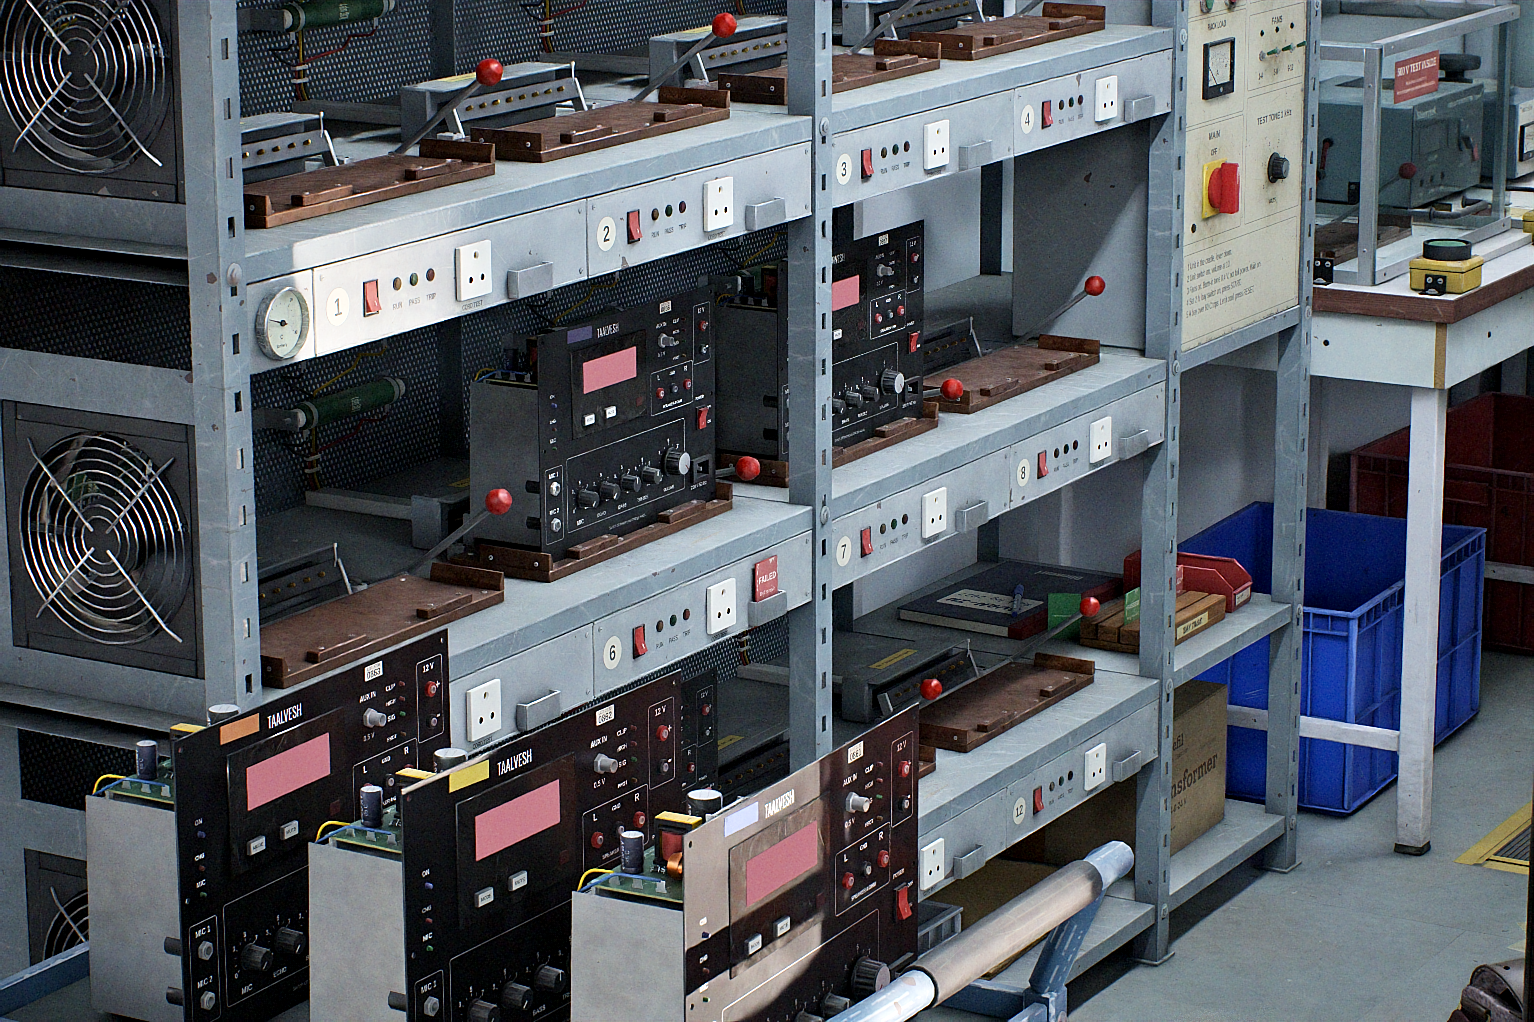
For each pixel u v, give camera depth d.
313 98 4.195
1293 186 5.311
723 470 4.251
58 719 3.565
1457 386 7.571
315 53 4.189
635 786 2.845
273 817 2.819
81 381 3.469
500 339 4.561
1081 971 5.012
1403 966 5.202
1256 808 5.590
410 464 4.582
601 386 4.003
